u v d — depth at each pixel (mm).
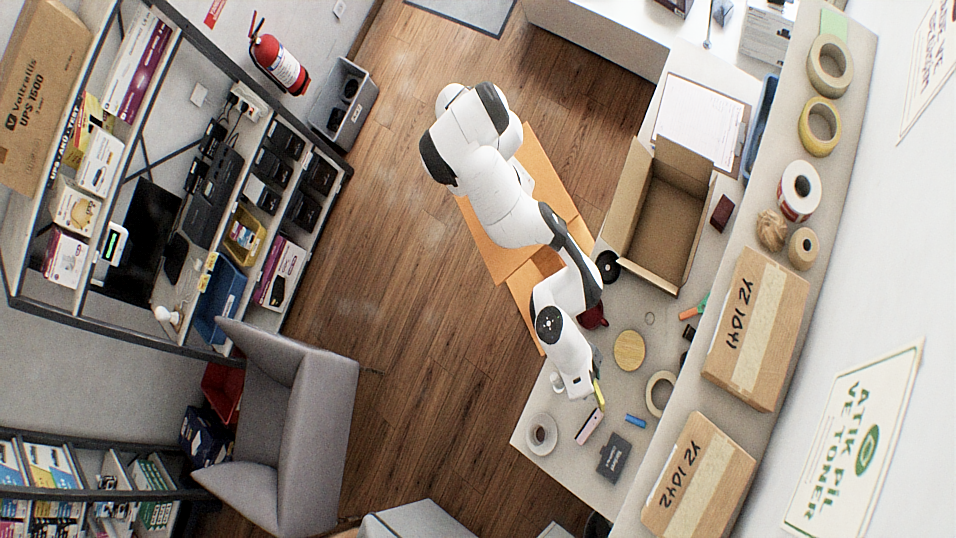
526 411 1614
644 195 1574
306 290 3053
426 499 2532
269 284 2784
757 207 1034
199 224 2226
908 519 319
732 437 968
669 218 1580
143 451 2635
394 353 2791
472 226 1794
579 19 2500
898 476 367
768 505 765
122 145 1707
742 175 1472
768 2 1766
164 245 2298
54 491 1742
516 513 2434
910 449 362
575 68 2770
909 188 571
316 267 3059
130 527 2262
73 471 1987
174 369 2781
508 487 2470
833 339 751
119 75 1598
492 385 2591
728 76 1600
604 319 1527
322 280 3028
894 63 795
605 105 2677
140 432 2643
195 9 2136
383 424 2735
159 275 2439
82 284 1681
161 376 2697
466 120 1075
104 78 1820
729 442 873
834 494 507
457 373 2660
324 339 2949
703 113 1602
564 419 1573
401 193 2961
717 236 1525
